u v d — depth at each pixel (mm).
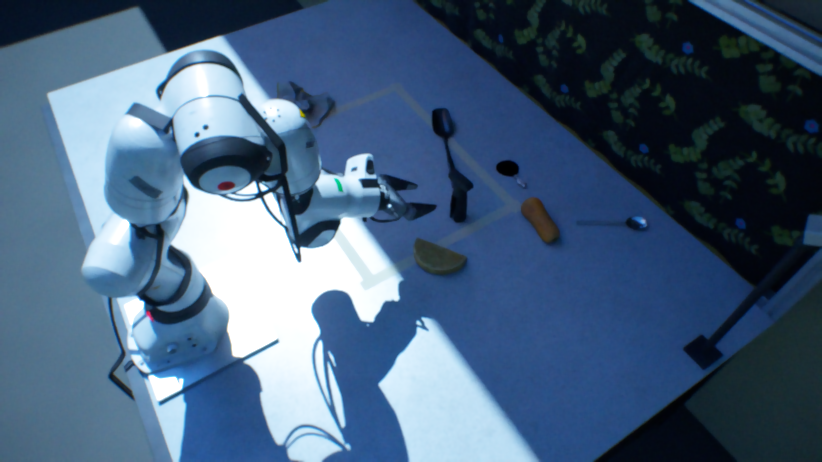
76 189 1522
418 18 2021
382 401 1143
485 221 1433
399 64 1851
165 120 752
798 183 1101
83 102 1748
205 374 1172
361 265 1352
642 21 1257
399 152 1593
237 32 1979
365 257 1367
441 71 1825
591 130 1563
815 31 956
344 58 1875
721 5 1041
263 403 1143
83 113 1715
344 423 1116
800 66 1002
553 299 1288
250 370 1188
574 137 1624
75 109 1727
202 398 1151
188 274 1068
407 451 1081
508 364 1190
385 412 1129
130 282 907
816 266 1106
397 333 1238
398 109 1709
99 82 1810
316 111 1696
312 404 1141
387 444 1090
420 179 1527
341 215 1093
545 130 1644
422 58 1870
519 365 1188
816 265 1105
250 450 1085
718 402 1725
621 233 1405
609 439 1091
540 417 1119
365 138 1631
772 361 1465
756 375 1537
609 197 1479
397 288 1311
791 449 1544
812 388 1391
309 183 922
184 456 1079
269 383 1169
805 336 1341
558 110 1644
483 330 1241
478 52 1874
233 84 773
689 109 1252
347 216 1120
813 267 1104
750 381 1567
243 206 1473
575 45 1469
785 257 910
